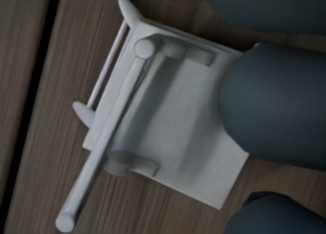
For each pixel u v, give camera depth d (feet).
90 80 0.673
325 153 0.386
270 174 0.711
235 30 0.663
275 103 0.386
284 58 0.395
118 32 0.660
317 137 0.382
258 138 0.399
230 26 0.662
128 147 0.569
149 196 0.713
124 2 0.625
